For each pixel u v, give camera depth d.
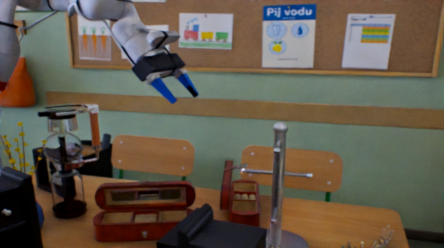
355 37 2.020
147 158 1.653
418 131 2.072
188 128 2.441
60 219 1.112
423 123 2.048
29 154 2.857
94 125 1.125
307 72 2.129
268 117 2.272
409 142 2.100
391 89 2.051
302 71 2.135
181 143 1.607
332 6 2.010
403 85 2.030
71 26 2.460
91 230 1.051
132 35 0.876
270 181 1.504
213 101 2.339
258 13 2.122
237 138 2.369
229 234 0.646
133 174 2.652
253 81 2.244
